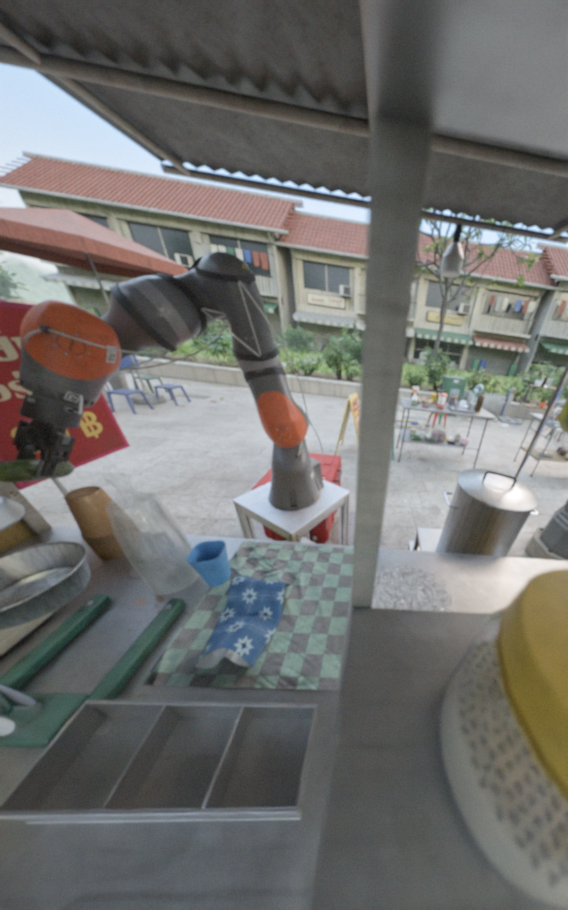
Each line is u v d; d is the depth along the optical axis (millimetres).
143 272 4061
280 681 412
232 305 630
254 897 254
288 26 442
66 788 296
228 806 298
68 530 633
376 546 170
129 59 557
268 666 428
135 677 395
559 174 659
